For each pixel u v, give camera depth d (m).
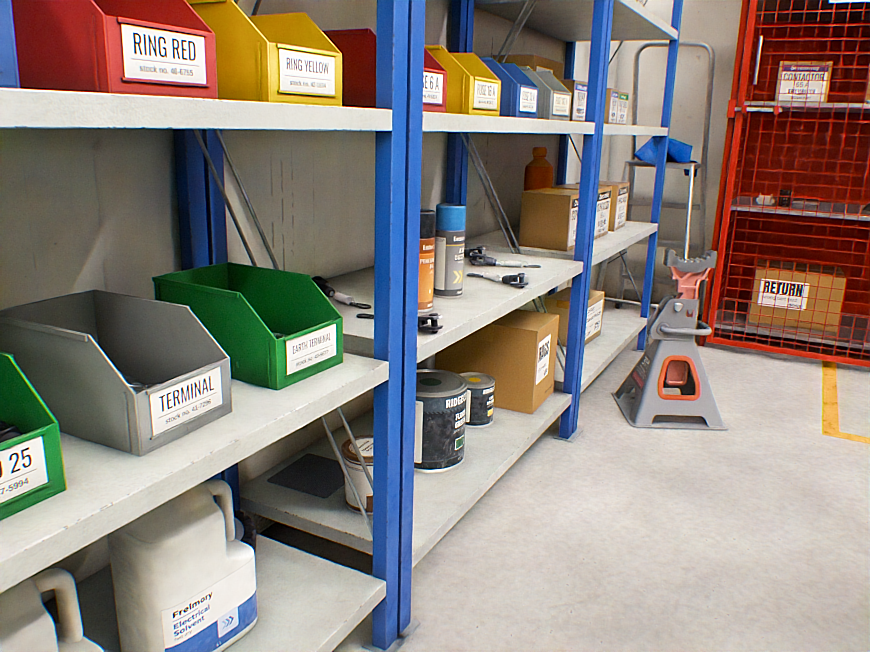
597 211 2.412
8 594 0.769
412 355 1.190
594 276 3.916
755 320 3.208
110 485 0.719
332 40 1.198
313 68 0.943
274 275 1.141
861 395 2.617
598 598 1.437
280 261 1.553
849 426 2.331
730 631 1.348
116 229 1.170
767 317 3.184
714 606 1.420
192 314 0.900
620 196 2.660
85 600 1.151
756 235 3.550
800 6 2.885
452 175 2.152
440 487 1.557
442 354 2.046
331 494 1.513
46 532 0.633
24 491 0.664
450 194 2.170
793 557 1.593
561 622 1.363
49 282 1.078
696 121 3.579
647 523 1.719
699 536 1.669
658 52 3.590
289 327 1.149
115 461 0.769
